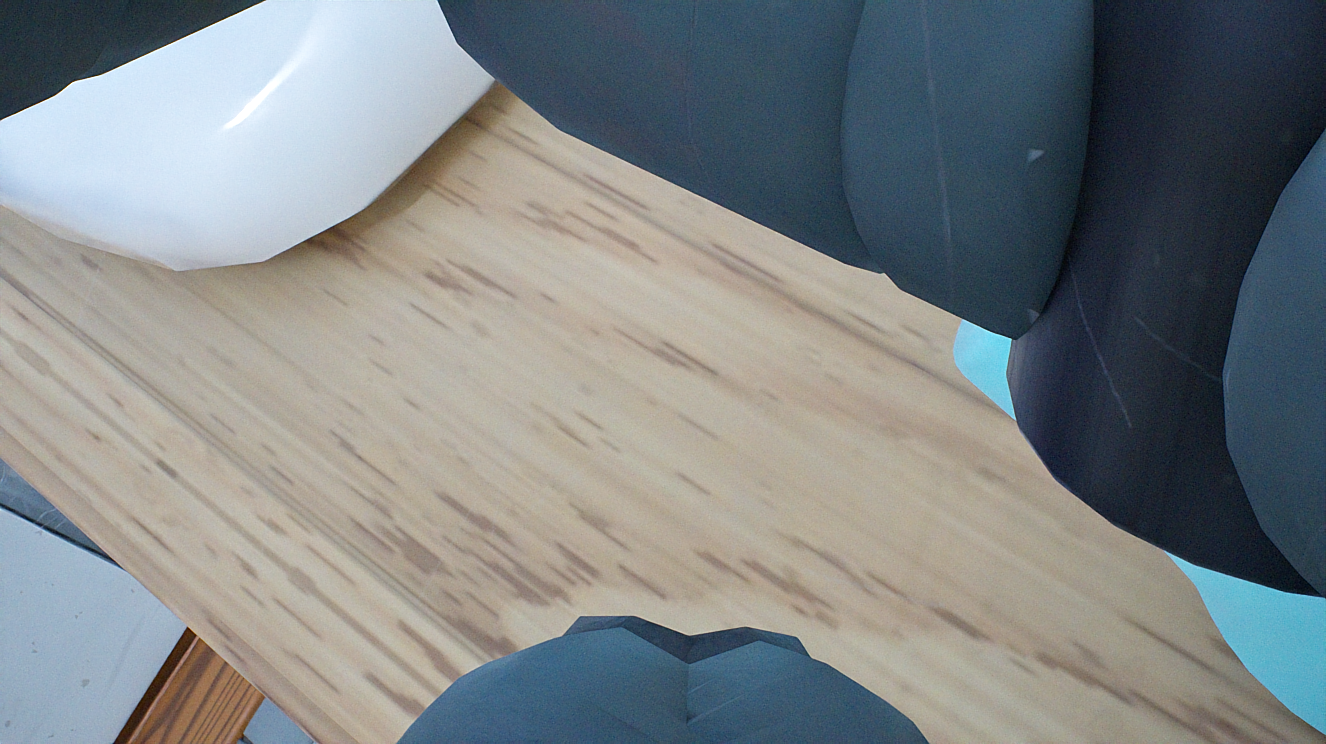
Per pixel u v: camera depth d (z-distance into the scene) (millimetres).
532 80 92
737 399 295
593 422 307
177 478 348
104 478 358
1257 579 82
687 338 303
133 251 357
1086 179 81
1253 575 82
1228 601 222
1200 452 81
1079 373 83
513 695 111
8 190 361
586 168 324
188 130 334
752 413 292
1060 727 254
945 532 271
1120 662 253
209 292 360
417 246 337
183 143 335
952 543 270
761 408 292
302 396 340
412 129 333
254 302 353
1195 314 79
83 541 577
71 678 1807
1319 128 76
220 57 335
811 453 285
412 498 320
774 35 85
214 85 333
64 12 89
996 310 85
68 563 1782
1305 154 76
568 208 323
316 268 348
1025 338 86
